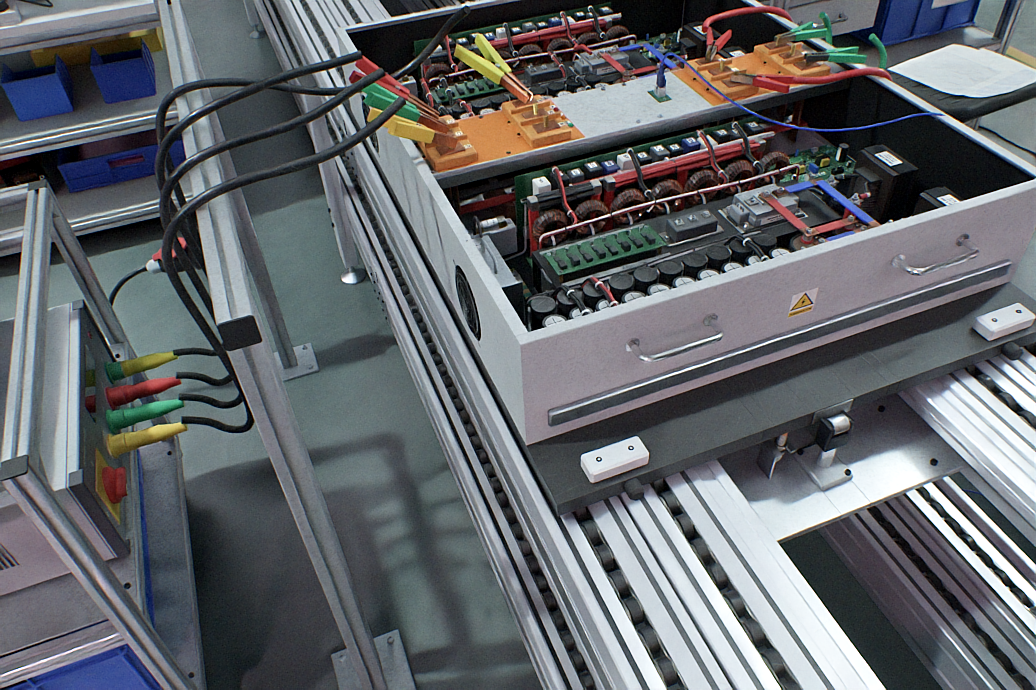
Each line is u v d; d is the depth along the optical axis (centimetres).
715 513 101.1
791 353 114.5
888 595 144.0
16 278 260.8
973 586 137.8
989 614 134.0
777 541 107.0
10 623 120.7
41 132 239.4
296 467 106.0
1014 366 117.5
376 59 168.4
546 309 106.5
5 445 97.8
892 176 127.4
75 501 117.1
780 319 108.4
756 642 89.2
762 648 90.7
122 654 130.9
